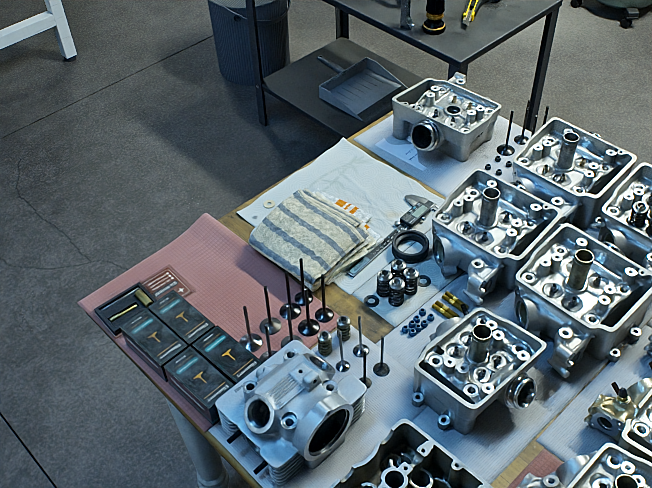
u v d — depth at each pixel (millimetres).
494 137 1566
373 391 1153
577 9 3387
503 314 1248
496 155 1527
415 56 3161
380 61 2818
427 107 1538
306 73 2778
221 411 1069
